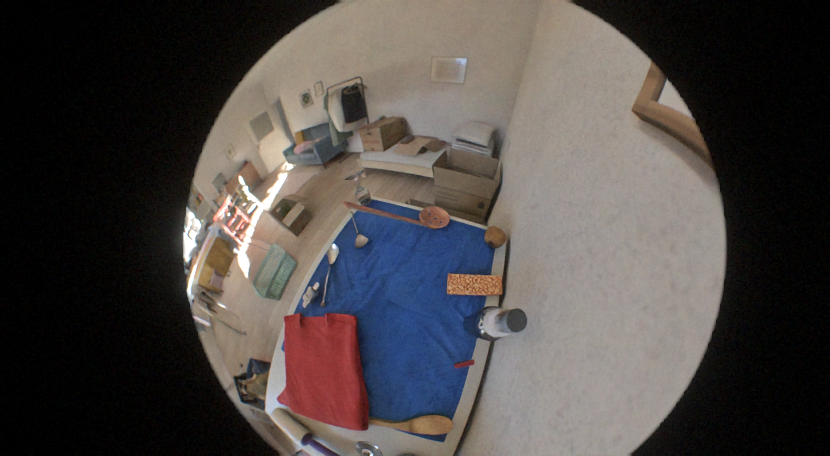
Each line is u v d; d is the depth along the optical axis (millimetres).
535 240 248
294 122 1702
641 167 52
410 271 310
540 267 205
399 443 117
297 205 1162
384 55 886
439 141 1780
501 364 201
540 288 187
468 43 740
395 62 1005
